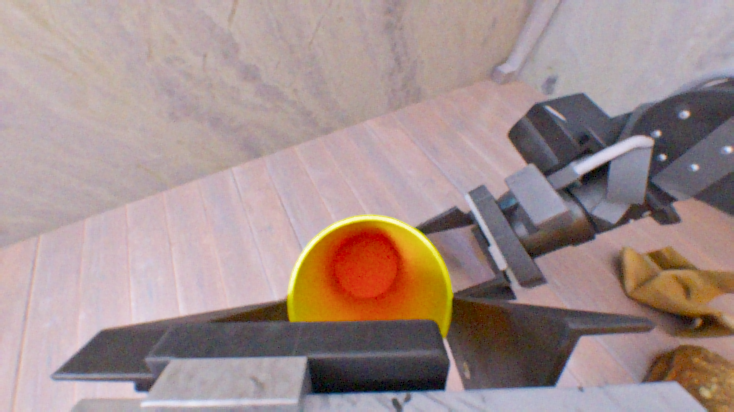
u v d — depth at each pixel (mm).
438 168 469
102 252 358
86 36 244
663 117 153
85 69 262
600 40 486
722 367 251
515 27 550
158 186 409
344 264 240
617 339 316
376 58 433
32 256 351
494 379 80
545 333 57
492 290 244
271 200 418
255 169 454
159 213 397
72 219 377
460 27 473
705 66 389
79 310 315
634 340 316
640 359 304
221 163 436
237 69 336
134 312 316
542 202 168
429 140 511
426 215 411
